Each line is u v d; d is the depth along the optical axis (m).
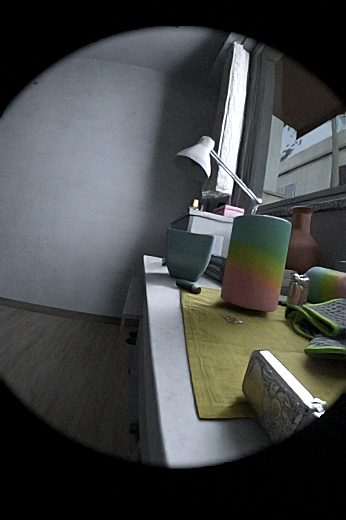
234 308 0.225
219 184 0.999
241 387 0.086
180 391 0.080
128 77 1.619
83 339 1.348
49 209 1.560
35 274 1.560
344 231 0.432
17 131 1.465
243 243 0.208
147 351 0.123
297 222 0.471
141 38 1.287
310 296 0.303
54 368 0.975
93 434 0.641
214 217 0.838
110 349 1.302
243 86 1.048
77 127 1.566
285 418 0.051
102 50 1.431
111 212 1.657
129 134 1.652
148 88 1.659
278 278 0.201
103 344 1.346
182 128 1.735
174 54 1.447
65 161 1.565
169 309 0.186
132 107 1.643
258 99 1.022
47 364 0.990
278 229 0.198
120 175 1.656
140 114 1.660
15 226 1.511
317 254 0.429
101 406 0.806
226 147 1.004
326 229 0.487
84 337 1.378
